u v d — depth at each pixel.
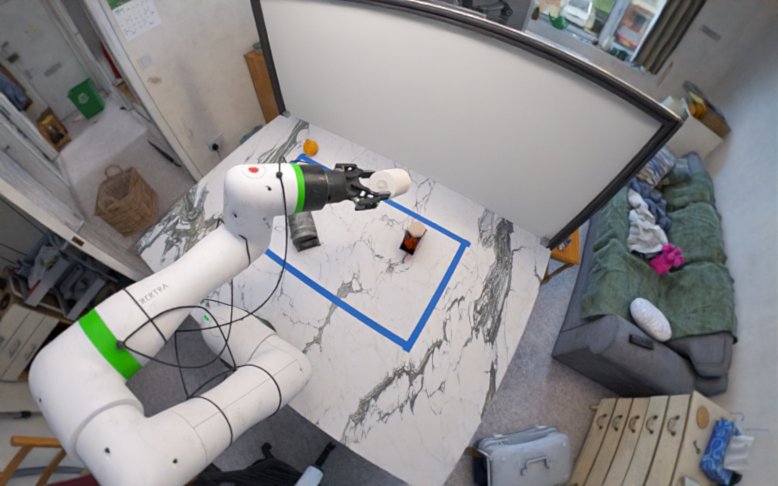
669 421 0.694
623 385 1.220
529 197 0.912
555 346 1.528
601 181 0.688
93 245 0.833
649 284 1.277
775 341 0.578
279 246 0.984
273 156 1.213
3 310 0.751
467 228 1.038
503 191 0.967
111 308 0.308
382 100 0.970
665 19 1.508
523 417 1.336
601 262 1.464
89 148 2.503
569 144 0.678
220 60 1.640
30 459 0.594
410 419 0.704
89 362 0.248
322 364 0.784
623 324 1.048
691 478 0.489
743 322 0.801
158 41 1.198
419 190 1.125
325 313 0.866
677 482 0.496
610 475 0.796
